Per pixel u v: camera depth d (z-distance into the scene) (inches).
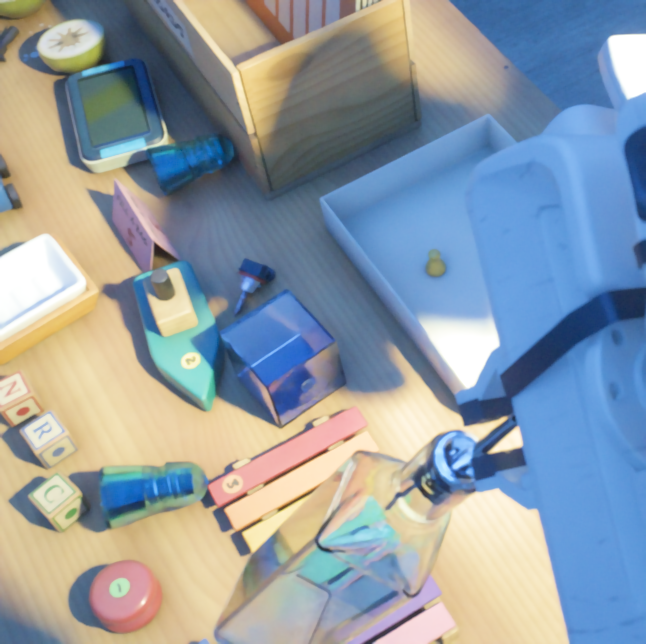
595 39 97.38
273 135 45.89
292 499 38.99
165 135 49.50
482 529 38.95
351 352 43.56
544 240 16.01
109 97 50.79
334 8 47.71
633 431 14.43
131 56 54.32
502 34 98.03
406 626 36.09
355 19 44.29
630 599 14.87
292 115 45.76
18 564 38.52
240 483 39.30
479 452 18.28
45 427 40.27
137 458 40.93
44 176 49.59
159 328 42.35
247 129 44.87
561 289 15.79
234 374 43.06
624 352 14.78
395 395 42.33
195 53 46.47
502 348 16.72
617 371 14.60
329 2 47.92
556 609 37.16
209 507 39.67
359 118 48.21
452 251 46.38
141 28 55.34
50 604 37.63
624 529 14.99
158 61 54.06
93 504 39.84
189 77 50.25
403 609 36.43
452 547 38.57
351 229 47.21
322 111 46.61
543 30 98.24
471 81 52.75
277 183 47.93
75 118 50.04
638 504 14.64
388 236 46.94
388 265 46.00
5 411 40.93
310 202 48.34
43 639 36.90
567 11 99.73
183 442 41.29
